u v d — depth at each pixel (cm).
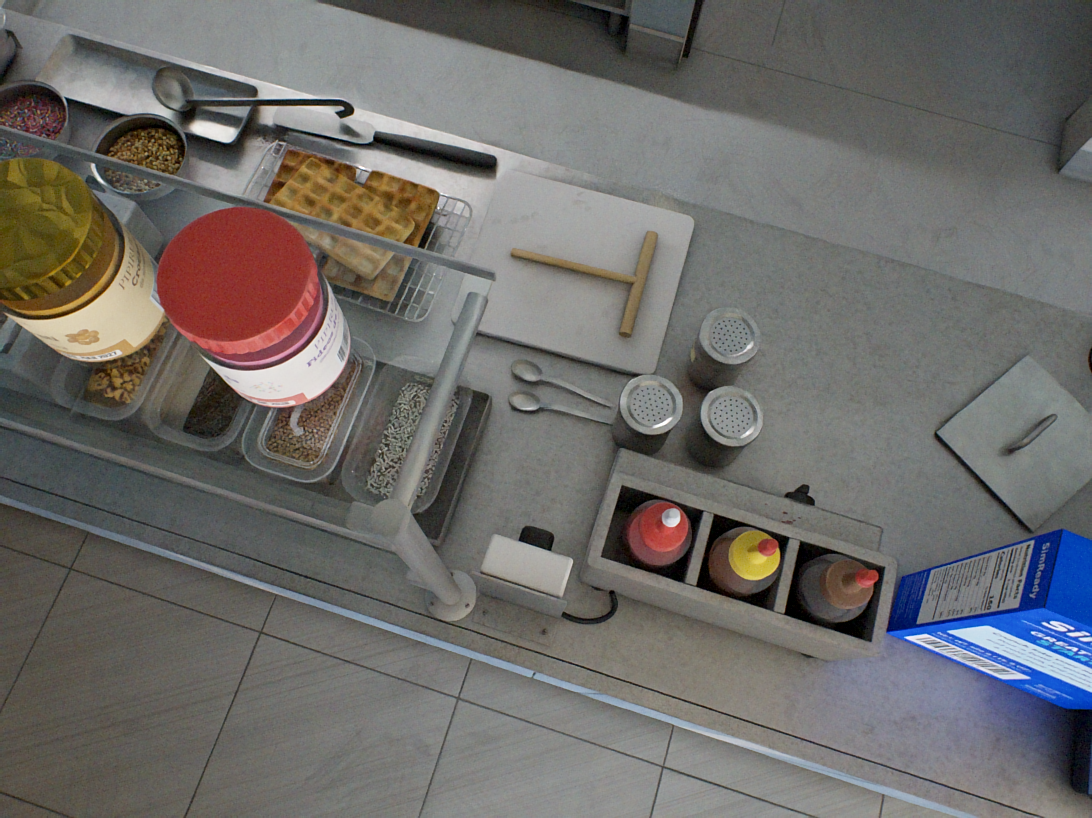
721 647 96.2
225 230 45.5
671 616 97.1
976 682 95.7
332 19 233.6
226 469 58.3
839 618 84.5
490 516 100.2
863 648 81.9
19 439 78.6
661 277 109.1
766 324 109.0
